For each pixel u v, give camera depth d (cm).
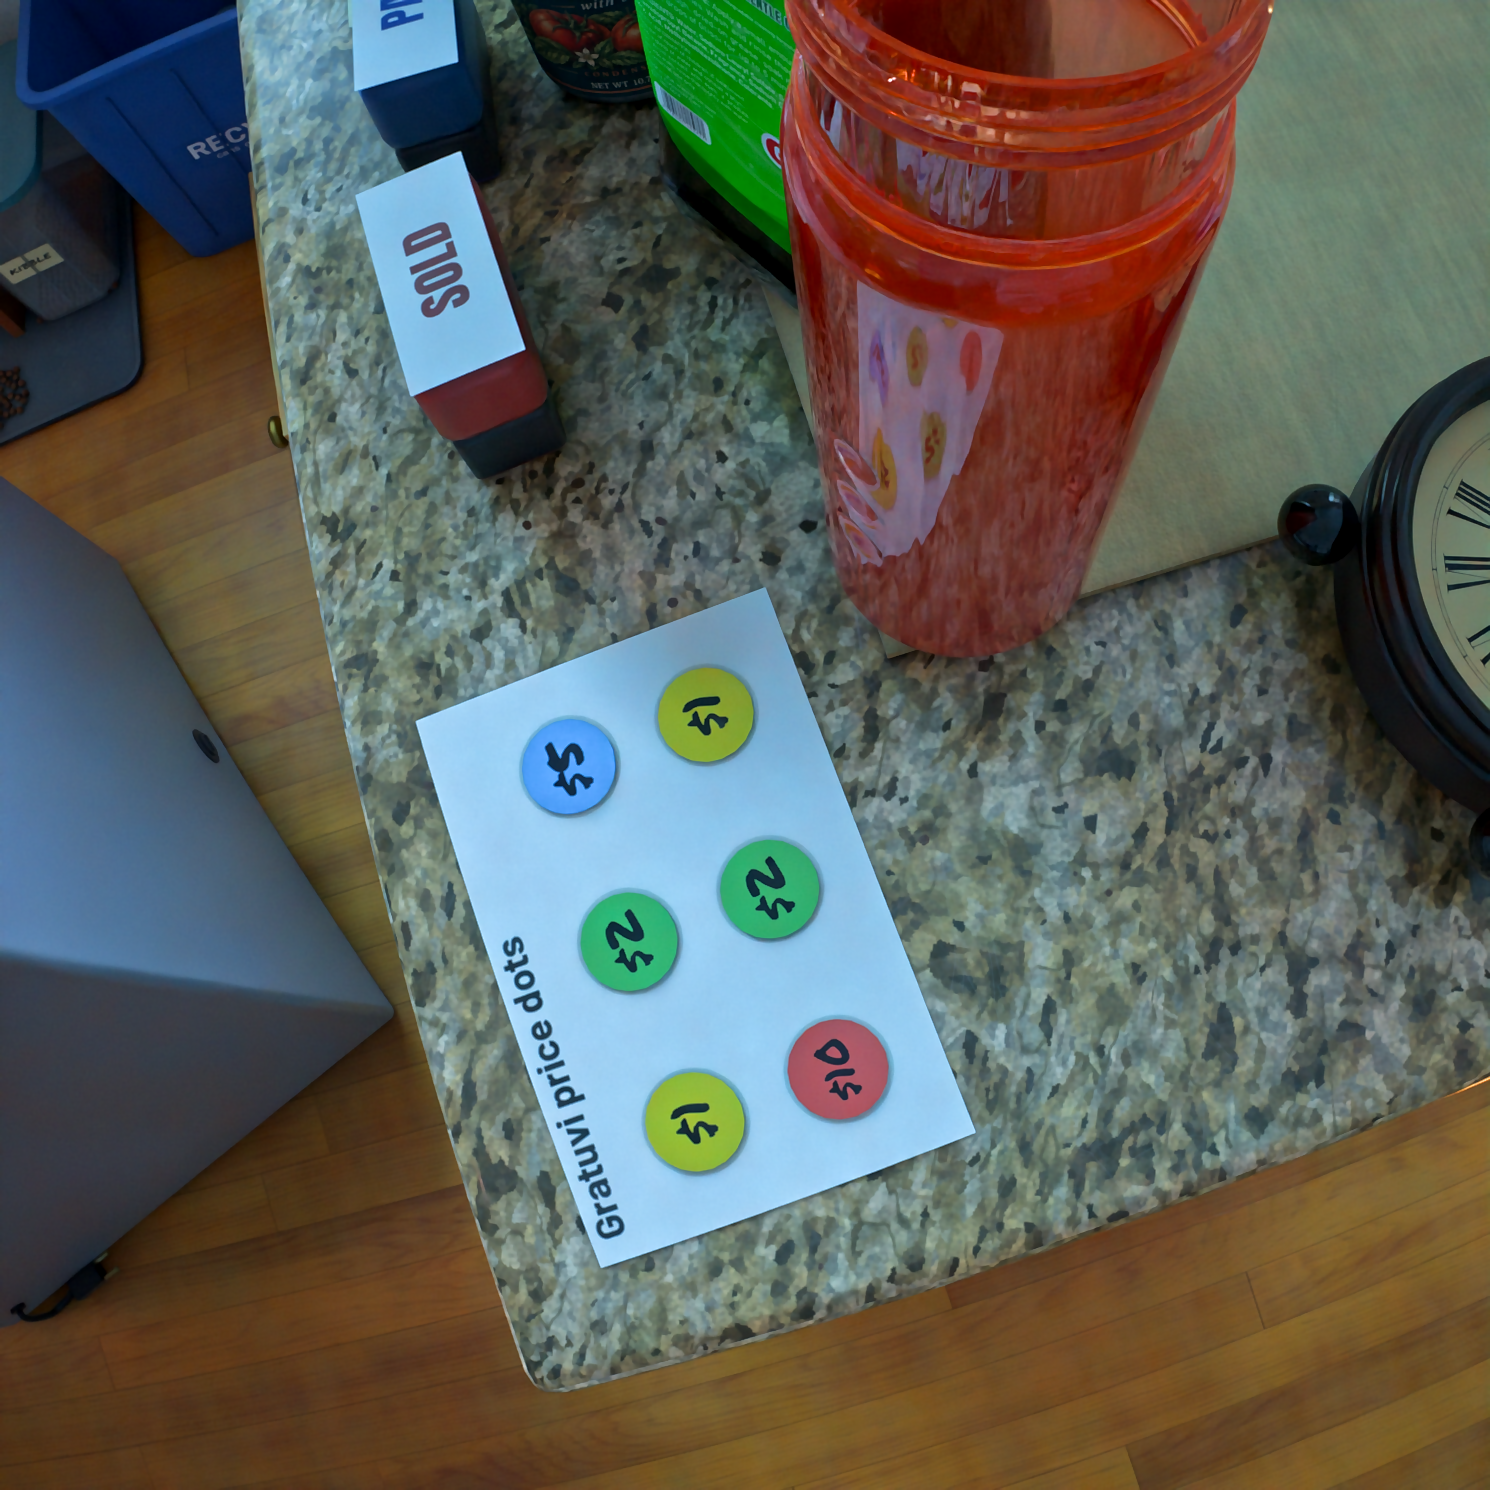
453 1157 120.7
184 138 120.3
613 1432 115.4
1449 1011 35.4
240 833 114.6
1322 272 39.6
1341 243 39.9
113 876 82.2
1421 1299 118.0
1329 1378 116.5
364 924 125.2
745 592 37.8
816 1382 116.6
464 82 35.9
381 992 122.4
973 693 37.2
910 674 37.3
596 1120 34.7
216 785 116.9
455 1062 35.0
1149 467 38.2
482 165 39.7
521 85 41.5
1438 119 41.0
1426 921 35.9
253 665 130.5
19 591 97.3
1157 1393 116.4
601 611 37.7
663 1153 34.4
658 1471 114.6
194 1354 115.9
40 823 76.2
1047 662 37.4
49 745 85.2
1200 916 36.0
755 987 35.5
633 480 38.5
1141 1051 35.2
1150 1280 118.7
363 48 35.0
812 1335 117.6
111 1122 91.4
